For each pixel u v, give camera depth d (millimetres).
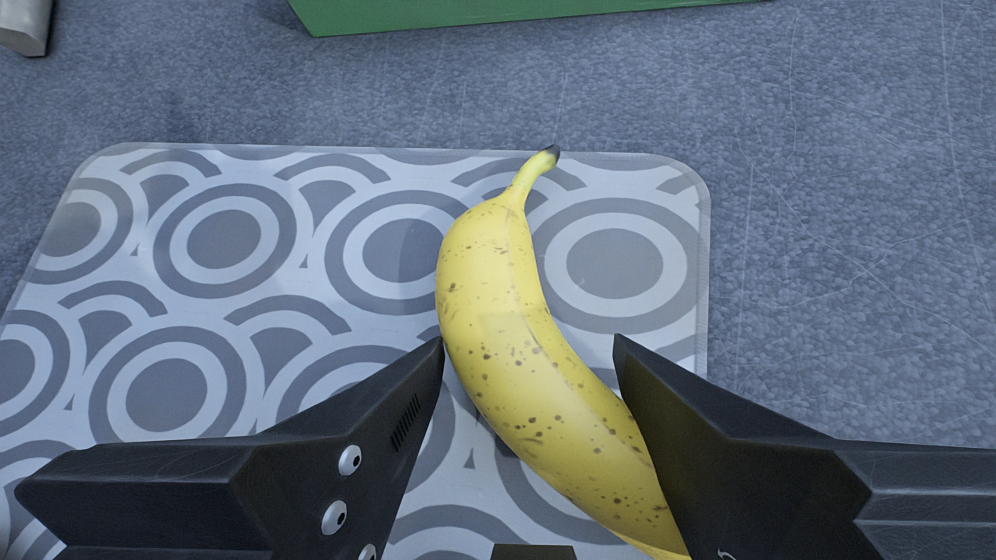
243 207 175
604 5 179
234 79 201
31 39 213
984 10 160
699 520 79
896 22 164
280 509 57
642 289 143
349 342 151
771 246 144
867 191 146
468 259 120
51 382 163
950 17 161
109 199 186
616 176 157
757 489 61
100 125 204
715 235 148
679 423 83
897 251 139
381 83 189
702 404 78
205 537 54
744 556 66
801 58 164
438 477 134
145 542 55
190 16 219
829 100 158
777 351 134
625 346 110
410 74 188
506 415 107
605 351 139
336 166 175
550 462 103
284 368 152
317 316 156
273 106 193
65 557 55
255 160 182
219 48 209
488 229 124
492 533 127
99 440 153
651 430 97
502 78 181
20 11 212
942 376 126
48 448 155
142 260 174
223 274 167
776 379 132
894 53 160
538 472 108
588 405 104
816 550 50
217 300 164
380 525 87
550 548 53
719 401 79
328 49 199
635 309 142
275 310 159
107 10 229
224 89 200
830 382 130
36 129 209
